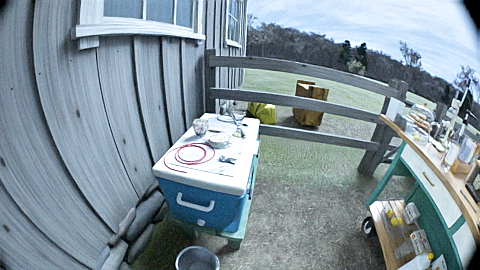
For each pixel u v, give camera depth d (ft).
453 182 0.752
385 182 2.687
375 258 2.303
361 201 4.143
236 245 3.059
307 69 4.133
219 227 2.323
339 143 4.982
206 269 2.665
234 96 5.048
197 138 2.617
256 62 4.381
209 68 4.860
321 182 5.113
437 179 1.111
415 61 72.713
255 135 2.810
